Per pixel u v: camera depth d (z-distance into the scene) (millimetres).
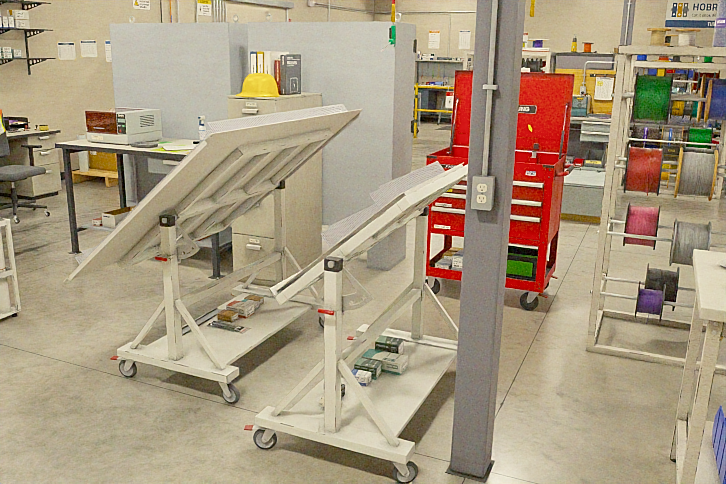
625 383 3453
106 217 5446
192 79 5478
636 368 3622
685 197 8183
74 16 8419
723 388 3408
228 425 3004
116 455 2757
